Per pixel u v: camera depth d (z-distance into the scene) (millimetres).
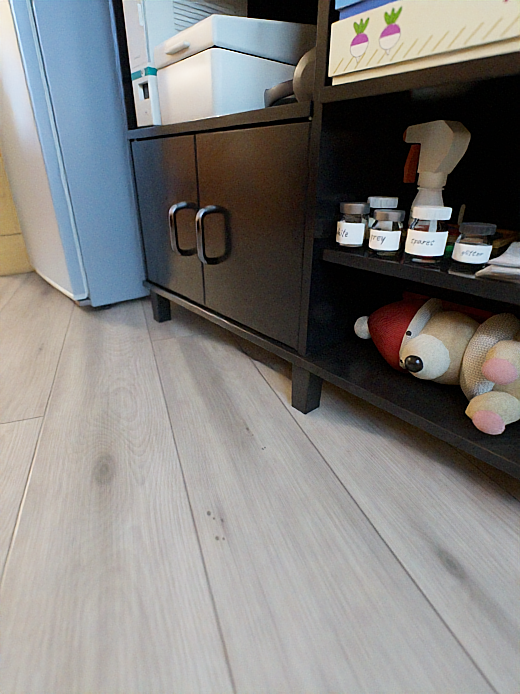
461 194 683
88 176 900
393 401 456
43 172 853
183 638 317
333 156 459
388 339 493
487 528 418
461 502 451
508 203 631
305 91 489
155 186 773
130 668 297
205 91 586
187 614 334
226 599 346
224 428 576
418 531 414
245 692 284
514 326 411
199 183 649
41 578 362
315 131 437
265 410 621
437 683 290
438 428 414
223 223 628
